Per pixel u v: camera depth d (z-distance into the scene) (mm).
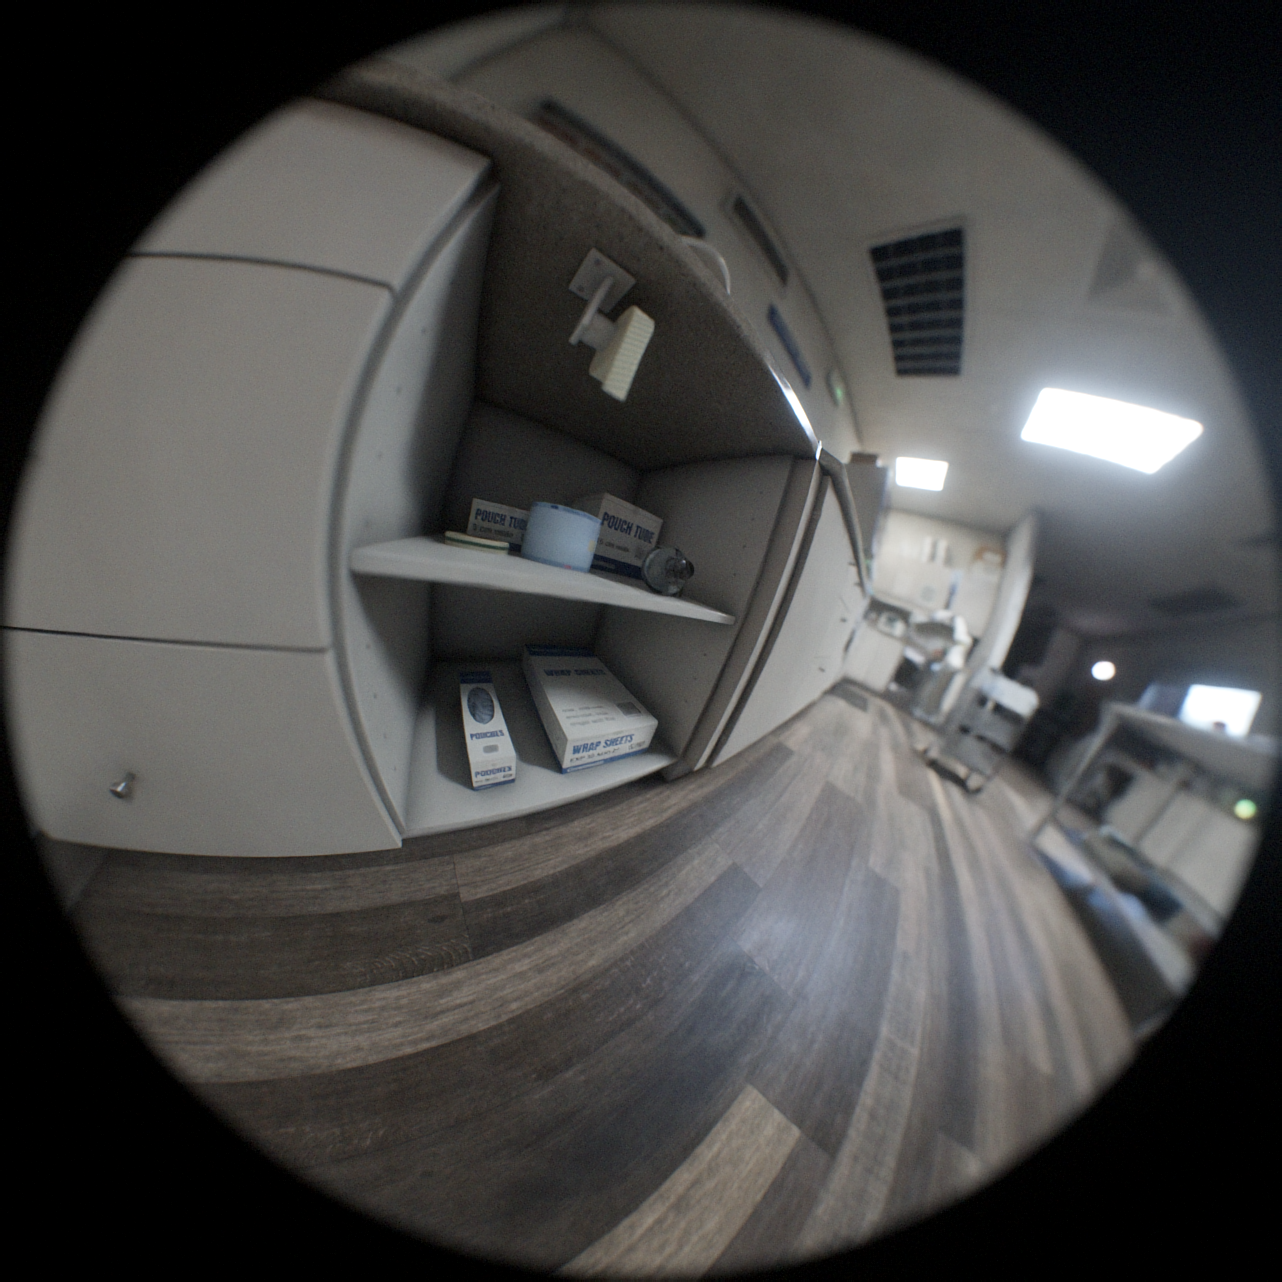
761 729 751
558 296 152
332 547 105
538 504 353
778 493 417
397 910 158
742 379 250
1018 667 2419
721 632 518
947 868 343
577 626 881
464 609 621
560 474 628
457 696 515
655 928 271
